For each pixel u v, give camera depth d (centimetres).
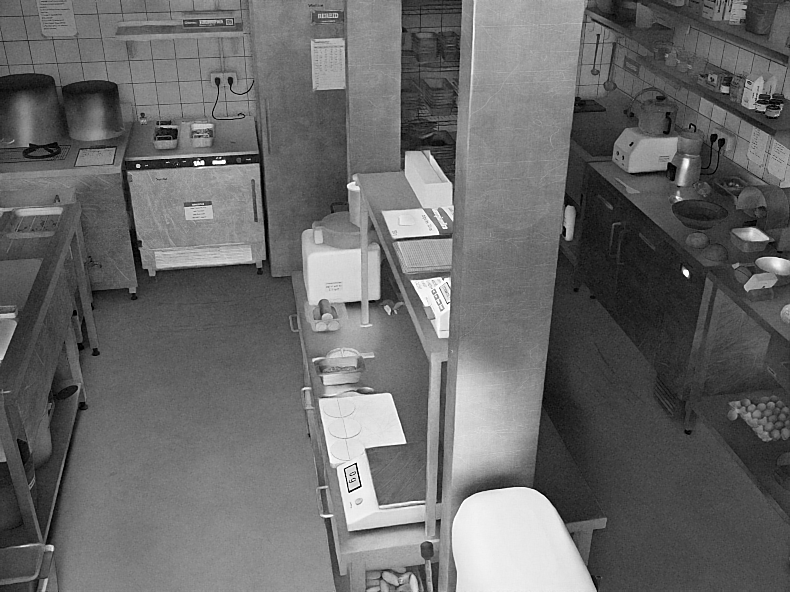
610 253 487.6
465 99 169.4
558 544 190.9
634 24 543.5
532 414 207.3
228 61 568.2
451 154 586.1
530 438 210.8
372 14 333.1
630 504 377.7
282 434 420.4
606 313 528.0
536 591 179.0
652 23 530.2
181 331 506.6
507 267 186.1
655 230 428.2
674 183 471.2
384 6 332.5
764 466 370.3
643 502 378.9
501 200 178.1
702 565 346.4
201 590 333.7
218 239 544.9
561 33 163.4
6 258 388.7
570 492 252.4
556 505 247.5
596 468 399.0
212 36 531.9
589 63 615.5
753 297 354.7
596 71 589.8
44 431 368.1
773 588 336.0
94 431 421.8
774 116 405.1
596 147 568.8
